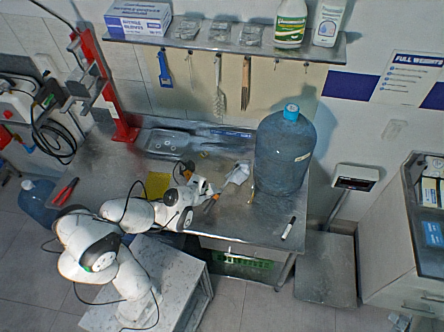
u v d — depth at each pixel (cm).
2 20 140.0
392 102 133.5
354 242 226.2
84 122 191.0
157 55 137.1
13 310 202.9
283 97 142.5
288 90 138.6
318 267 206.5
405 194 155.1
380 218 183.6
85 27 134.0
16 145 231.8
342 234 230.1
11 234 234.6
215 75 139.9
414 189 153.9
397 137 145.5
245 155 168.9
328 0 94.3
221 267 202.2
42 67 154.3
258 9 112.8
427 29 106.9
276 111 150.5
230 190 155.8
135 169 164.5
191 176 125.8
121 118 166.7
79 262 78.7
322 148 167.4
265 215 147.2
